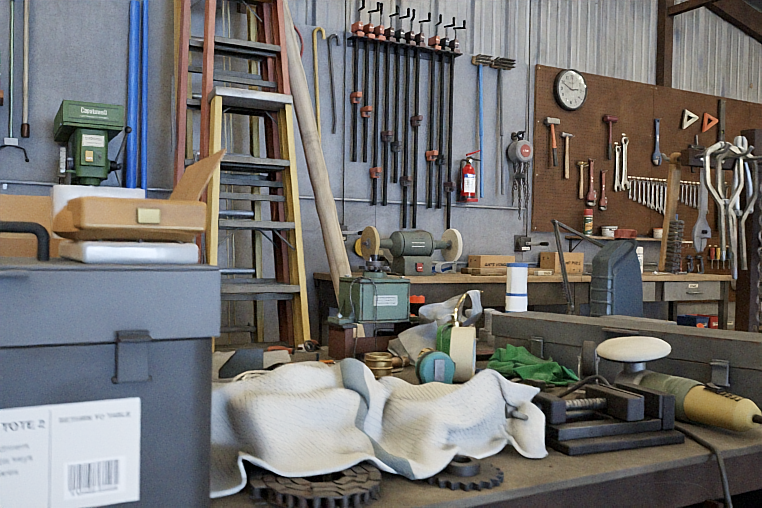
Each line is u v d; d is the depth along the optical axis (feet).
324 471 2.810
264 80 12.411
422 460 2.989
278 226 11.051
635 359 4.231
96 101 12.414
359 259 14.919
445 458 2.971
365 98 14.705
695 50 20.123
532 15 17.330
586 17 18.157
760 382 4.397
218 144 10.751
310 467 2.836
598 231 17.994
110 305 2.225
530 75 16.936
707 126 19.668
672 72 19.704
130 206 2.379
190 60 12.019
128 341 2.186
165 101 12.967
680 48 19.824
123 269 2.244
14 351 2.094
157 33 12.869
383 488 2.856
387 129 14.951
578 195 17.644
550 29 17.609
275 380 3.313
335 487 2.686
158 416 2.309
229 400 3.231
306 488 2.644
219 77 11.672
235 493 2.766
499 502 3.161
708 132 19.861
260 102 11.223
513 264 7.252
